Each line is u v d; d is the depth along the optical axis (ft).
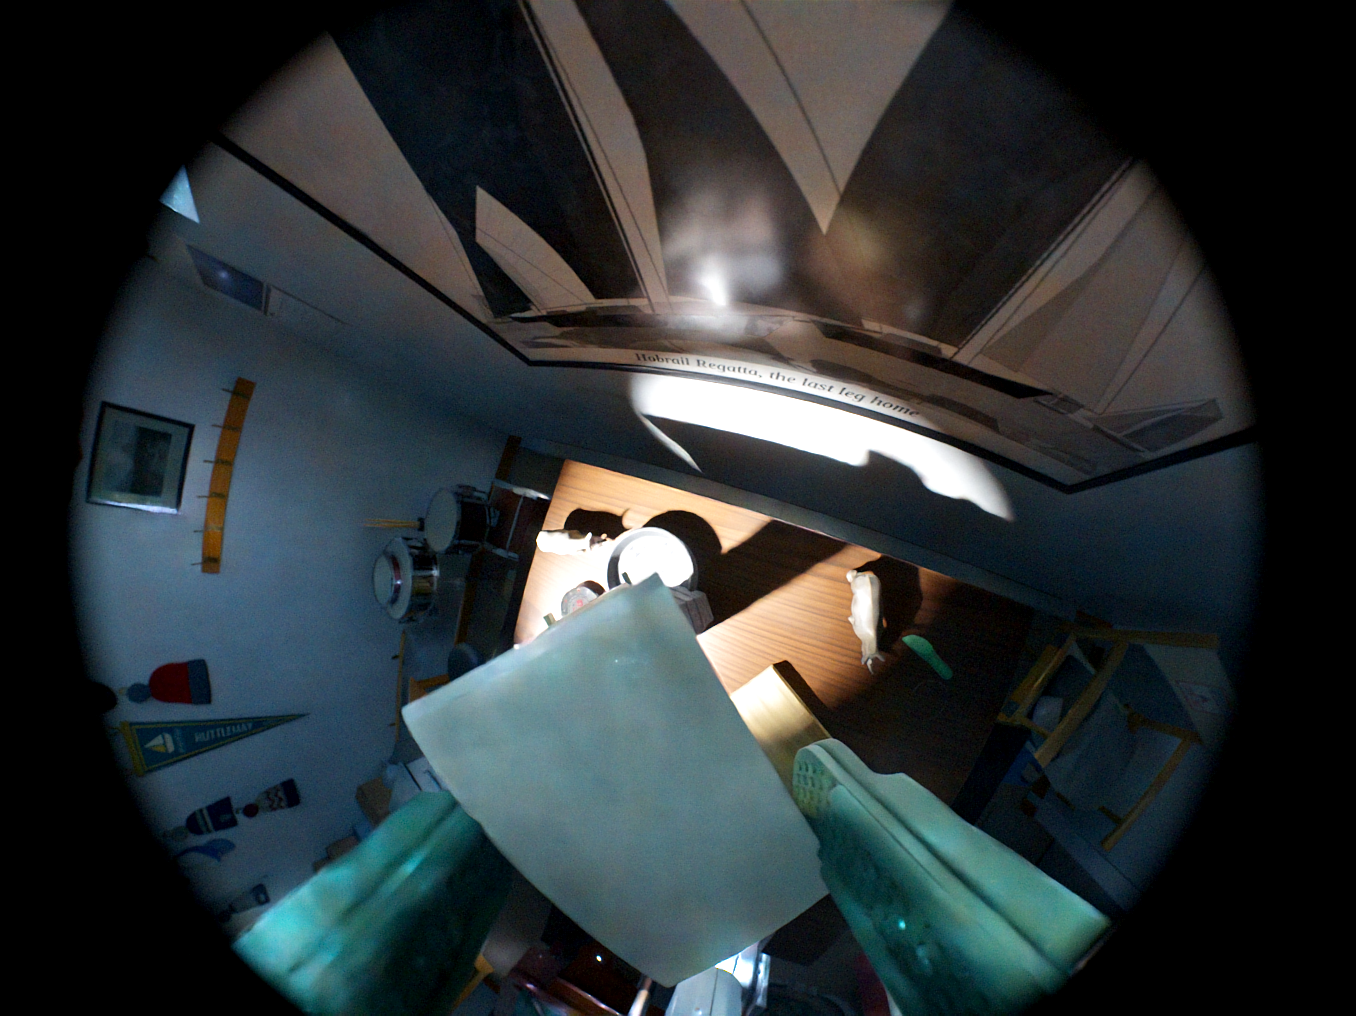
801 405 1.347
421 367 2.441
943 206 0.293
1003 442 0.790
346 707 3.385
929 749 1.017
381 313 1.366
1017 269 0.305
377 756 3.929
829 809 0.166
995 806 2.388
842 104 0.215
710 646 1.433
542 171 0.459
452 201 0.542
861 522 3.101
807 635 1.298
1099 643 2.130
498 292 1.017
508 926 4.778
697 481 3.902
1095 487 0.609
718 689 0.173
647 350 1.264
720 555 1.471
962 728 0.976
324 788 2.844
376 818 2.967
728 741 0.168
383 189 0.460
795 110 0.250
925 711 1.059
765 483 3.080
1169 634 0.709
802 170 0.353
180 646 1.220
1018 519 1.281
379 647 3.959
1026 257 0.274
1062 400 0.478
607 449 4.124
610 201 0.538
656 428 2.518
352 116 0.227
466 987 3.792
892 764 1.066
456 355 1.949
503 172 0.458
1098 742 1.198
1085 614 2.207
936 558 2.873
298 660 2.657
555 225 0.637
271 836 1.791
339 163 0.335
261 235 0.536
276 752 2.198
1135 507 0.568
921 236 0.370
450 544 3.272
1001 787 2.437
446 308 1.256
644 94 0.274
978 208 0.258
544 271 0.854
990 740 1.214
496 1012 1.824
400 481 3.846
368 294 1.135
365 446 3.189
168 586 1.135
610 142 0.379
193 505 1.345
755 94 0.243
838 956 2.548
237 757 1.655
